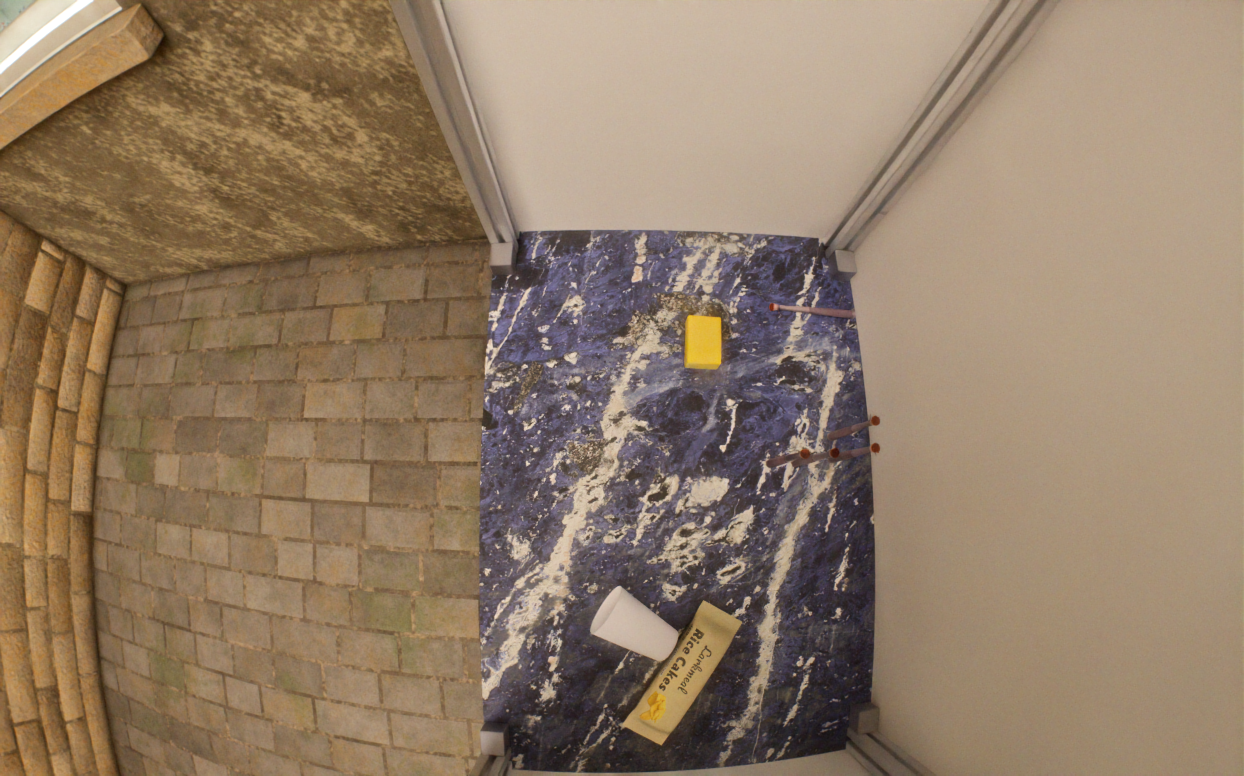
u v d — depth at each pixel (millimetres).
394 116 1011
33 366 1073
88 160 837
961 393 513
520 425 745
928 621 543
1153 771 170
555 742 640
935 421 567
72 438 1273
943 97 436
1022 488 403
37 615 950
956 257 510
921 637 553
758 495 728
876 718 616
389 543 1394
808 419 754
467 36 421
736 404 757
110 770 1041
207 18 608
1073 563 321
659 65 473
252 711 1239
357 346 1530
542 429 744
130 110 746
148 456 1420
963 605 477
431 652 1325
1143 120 219
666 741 643
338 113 967
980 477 473
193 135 905
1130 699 220
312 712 1258
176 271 1556
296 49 757
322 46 768
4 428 927
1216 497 183
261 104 879
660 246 813
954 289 520
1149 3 170
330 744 1236
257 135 974
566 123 564
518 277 797
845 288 805
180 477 1412
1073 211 319
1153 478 244
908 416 633
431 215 1447
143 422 1450
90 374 1383
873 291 727
